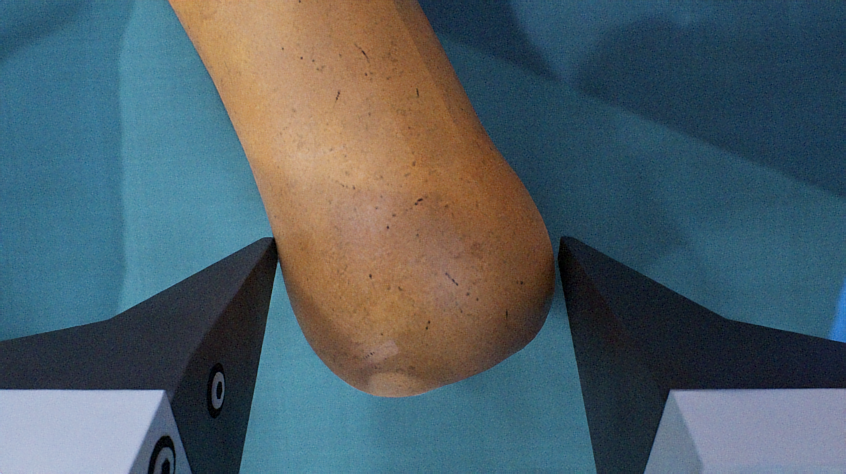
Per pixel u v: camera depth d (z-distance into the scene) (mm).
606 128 166
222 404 100
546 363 173
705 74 164
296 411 178
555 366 173
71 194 175
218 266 120
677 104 165
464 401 176
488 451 177
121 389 82
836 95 163
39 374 84
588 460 176
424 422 177
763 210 167
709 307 170
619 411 98
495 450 177
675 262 169
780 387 82
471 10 165
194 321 97
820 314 169
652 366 85
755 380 83
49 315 179
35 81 172
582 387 120
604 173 168
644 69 165
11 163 175
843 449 71
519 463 177
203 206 173
